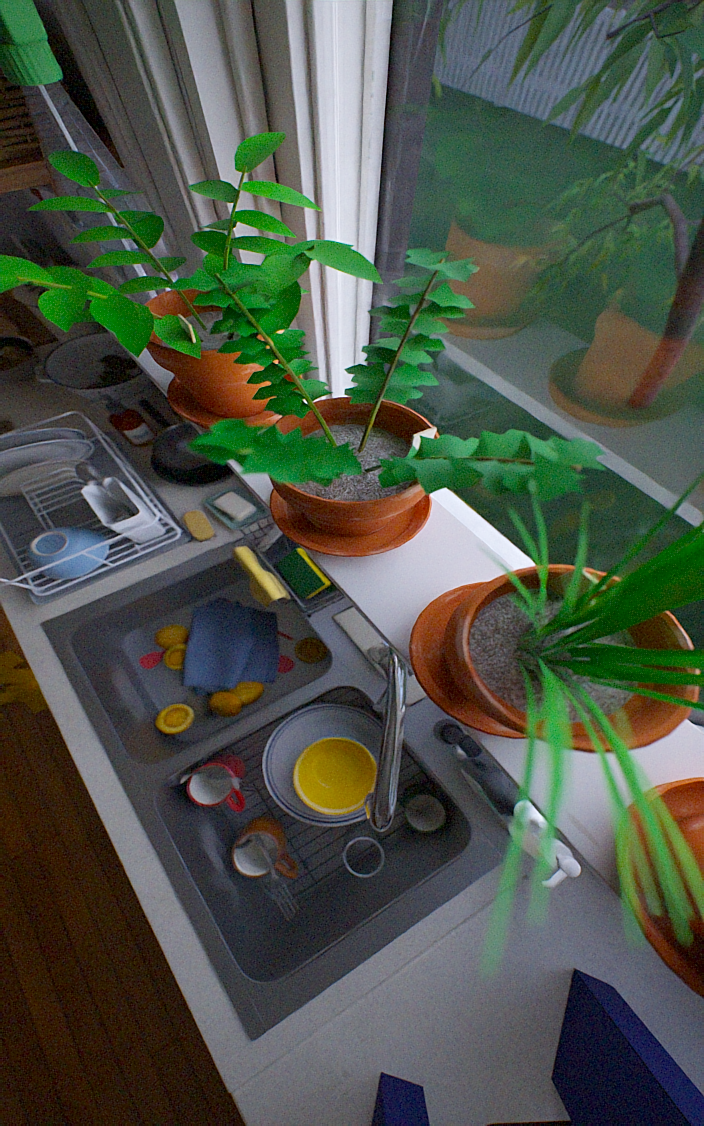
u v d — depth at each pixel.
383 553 0.313
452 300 0.206
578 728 0.185
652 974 0.536
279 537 0.841
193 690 0.875
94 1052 1.100
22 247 1.310
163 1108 1.053
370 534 0.315
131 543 0.835
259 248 0.275
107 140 0.398
